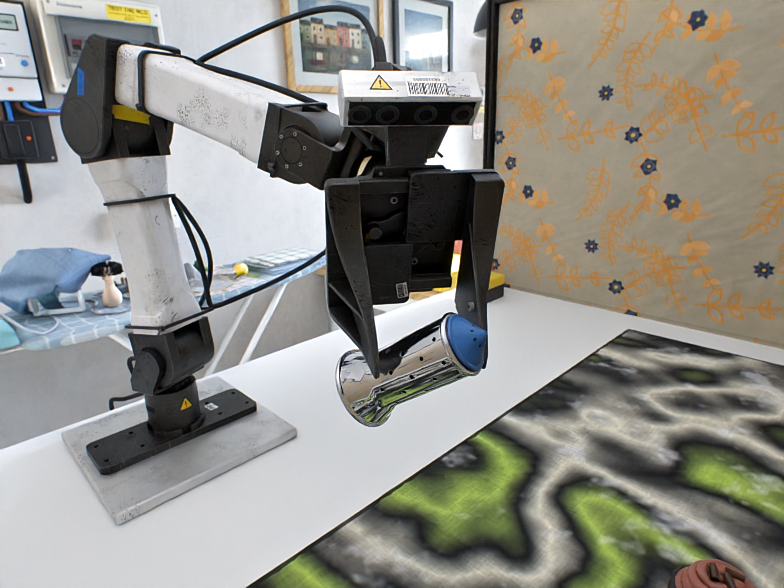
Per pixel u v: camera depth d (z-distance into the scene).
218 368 1.958
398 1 2.223
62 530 0.515
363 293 0.314
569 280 1.130
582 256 1.095
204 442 0.632
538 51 1.059
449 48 2.522
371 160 0.418
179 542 0.495
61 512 0.540
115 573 0.462
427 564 0.460
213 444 0.628
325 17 1.988
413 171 0.333
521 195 1.166
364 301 0.313
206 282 0.610
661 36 0.894
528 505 0.528
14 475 0.603
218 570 0.462
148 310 0.575
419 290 0.394
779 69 0.790
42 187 1.440
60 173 1.464
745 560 0.454
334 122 0.441
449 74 0.326
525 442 0.634
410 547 0.480
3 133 1.300
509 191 1.187
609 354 0.870
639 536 0.484
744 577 0.366
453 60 2.587
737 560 0.454
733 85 0.837
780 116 0.803
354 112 0.315
